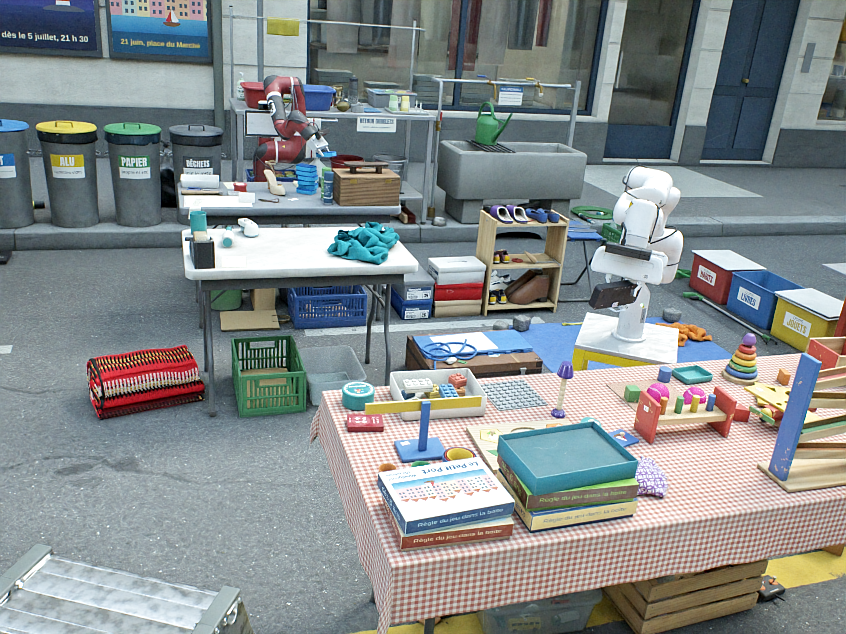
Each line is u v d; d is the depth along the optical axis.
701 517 1.801
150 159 5.470
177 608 1.398
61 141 5.202
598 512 1.733
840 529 1.977
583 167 6.449
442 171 6.467
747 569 2.489
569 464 1.729
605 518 1.748
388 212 4.334
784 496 1.907
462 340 3.986
